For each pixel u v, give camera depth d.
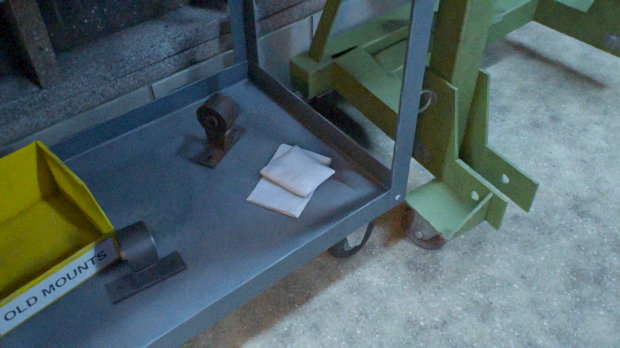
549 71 1.527
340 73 1.273
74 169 1.111
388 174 1.040
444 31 0.962
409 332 1.021
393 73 1.241
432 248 1.122
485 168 1.109
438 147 1.083
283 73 1.422
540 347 1.000
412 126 0.922
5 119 1.054
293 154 1.090
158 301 0.908
